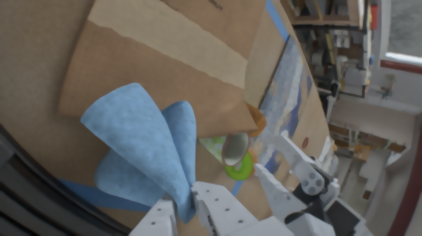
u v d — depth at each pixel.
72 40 0.123
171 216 0.072
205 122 0.203
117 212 0.184
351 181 5.315
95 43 0.133
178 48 0.188
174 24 0.178
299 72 0.404
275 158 0.420
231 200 0.079
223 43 0.228
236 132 0.192
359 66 2.294
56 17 0.108
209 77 0.225
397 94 2.308
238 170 0.267
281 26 0.319
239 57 0.254
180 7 0.177
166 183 0.084
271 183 0.190
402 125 2.514
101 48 0.138
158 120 0.118
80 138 0.145
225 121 0.206
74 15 0.118
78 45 0.124
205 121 0.204
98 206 0.167
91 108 0.087
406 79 1.907
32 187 0.090
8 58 0.089
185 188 0.090
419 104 2.062
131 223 0.200
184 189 0.088
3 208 0.073
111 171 0.132
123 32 0.147
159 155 0.092
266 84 0.324
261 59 0.298
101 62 0.141
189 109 0.179
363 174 4.911
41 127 0.119
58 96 0.125
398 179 3.092
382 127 2.800
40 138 0.119
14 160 0.086
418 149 1.902
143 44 0.162
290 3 1.564
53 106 0.124
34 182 0.095
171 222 0.072
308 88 0.468
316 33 2.300
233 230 0.058
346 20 1.311
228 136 0.192
